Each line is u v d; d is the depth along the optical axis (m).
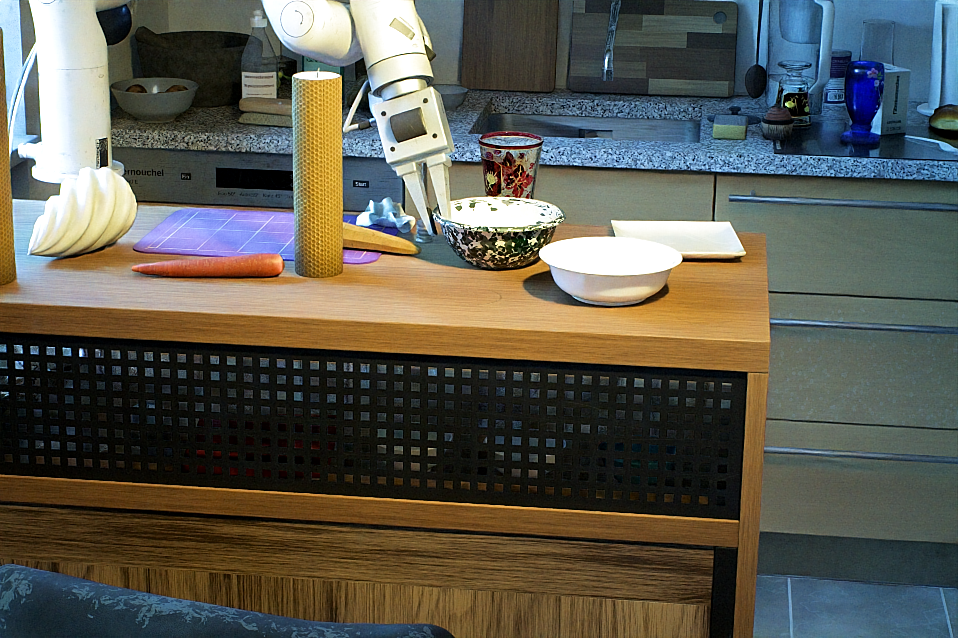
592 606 2.200
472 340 2.125
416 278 2.296
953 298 3.806
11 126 2.816
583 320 2.147
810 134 3.922
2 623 1.581
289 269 2.326
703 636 2.193
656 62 4.293
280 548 2.228
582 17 4.307
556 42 4.305
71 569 2.270
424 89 2.351
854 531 3.967
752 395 2.103
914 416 3.883
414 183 2.352
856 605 3.965
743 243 2.468
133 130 3.888
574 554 2.185
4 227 2.230
